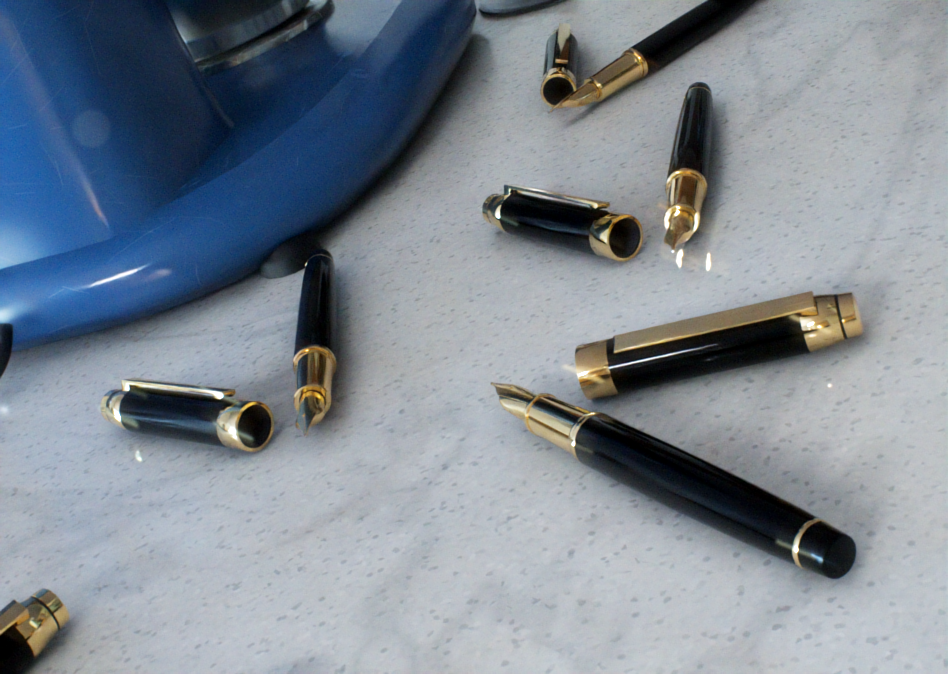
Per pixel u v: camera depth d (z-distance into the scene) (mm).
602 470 334
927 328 350
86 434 465
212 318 514
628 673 281
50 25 500
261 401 442
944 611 266
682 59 581
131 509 410
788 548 283
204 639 341
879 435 319
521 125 579
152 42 547
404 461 381
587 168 515
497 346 420
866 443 318
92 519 413
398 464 380
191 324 516
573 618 301
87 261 516
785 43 556
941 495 294
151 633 351
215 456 421
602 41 639
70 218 520
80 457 452
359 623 325
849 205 420
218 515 390
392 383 422
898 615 269
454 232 506
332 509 372
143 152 525
